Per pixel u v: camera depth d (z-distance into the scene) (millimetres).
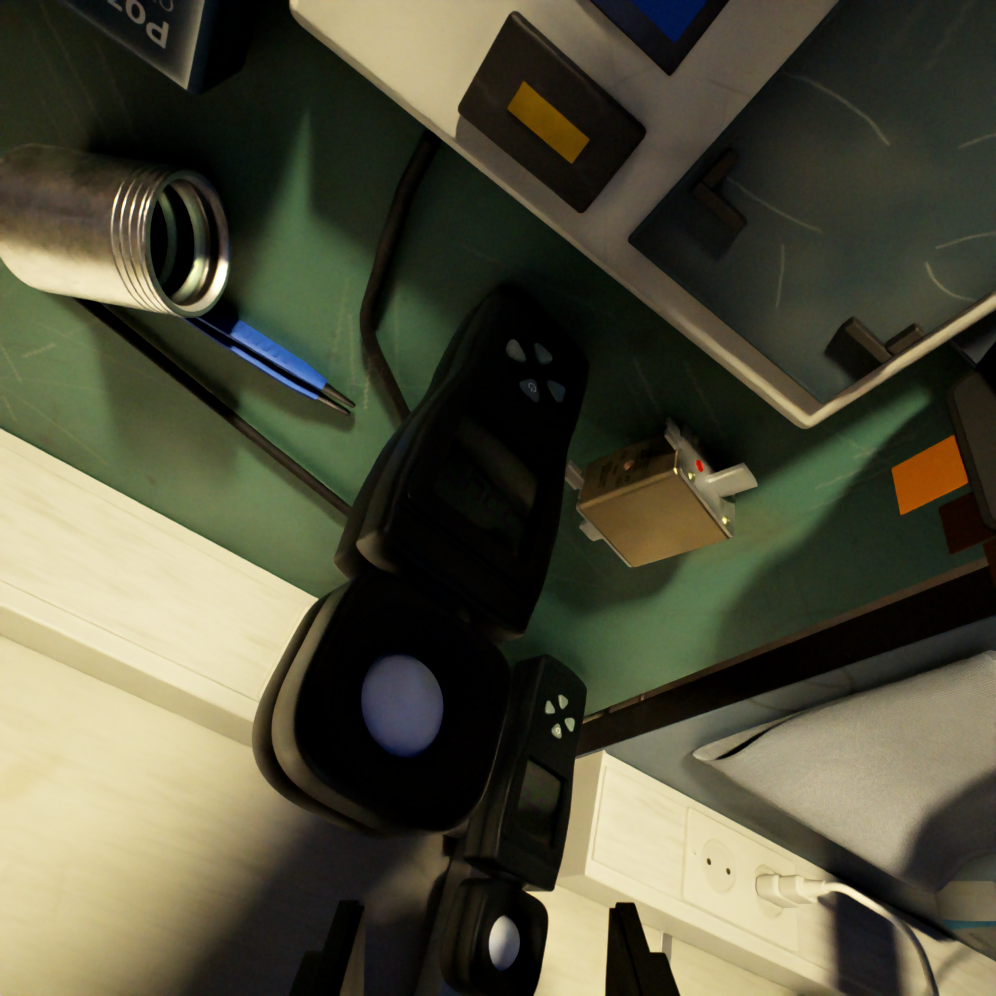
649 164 185
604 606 386
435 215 238
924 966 470
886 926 604
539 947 350
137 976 353
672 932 525
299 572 435
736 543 323
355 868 435
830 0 152
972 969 642
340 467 350
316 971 165
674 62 166
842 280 193
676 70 168
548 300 252
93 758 386
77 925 349
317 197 243
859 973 560
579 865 473
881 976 572
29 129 250
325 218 248
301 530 400
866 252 186
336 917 184
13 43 228
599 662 431
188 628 395
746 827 572
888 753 421
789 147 172
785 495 294
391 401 299
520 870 358
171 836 389
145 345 311
